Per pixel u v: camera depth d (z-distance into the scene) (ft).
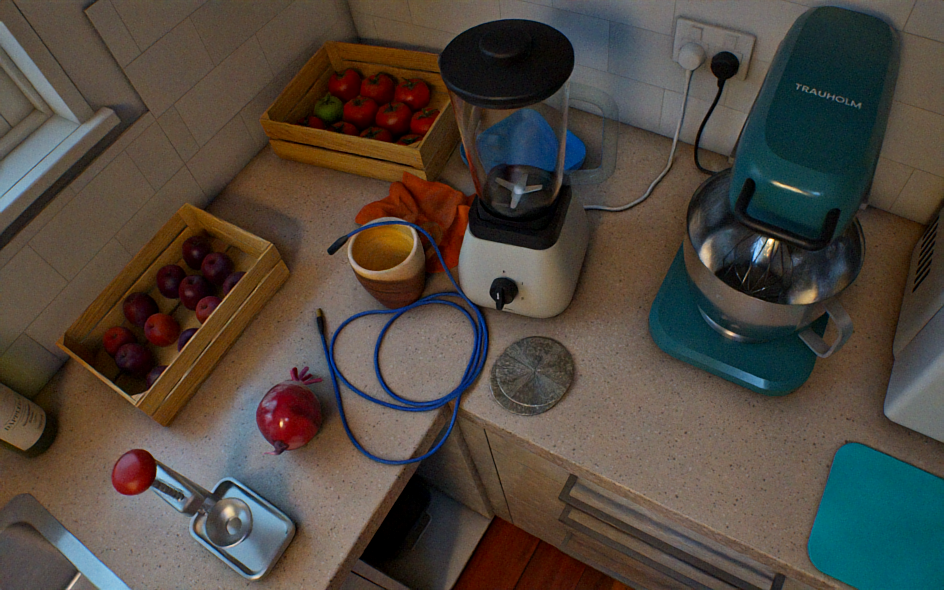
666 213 3.141
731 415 2.524
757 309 2.165
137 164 3.014
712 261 2.715
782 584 2.447
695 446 2.472
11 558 2.638
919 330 2.315
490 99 1.925
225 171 3.567
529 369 2.727
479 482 3.981
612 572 3.733
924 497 2.217
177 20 2.884
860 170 1.720
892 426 2.403
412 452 2.600
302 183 3.549
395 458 2.589
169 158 3.177
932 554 2.101
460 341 2.864
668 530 2.781
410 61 3.684
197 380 2.830
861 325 2.672
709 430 2.501
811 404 2.503
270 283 3.054
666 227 3.092
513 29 2.009
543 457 2.641
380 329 2.946
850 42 2.030
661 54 3.025
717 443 2.467
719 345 2.577
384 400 2.742
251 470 2.620
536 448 2.588
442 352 2.843
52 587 2.895
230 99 3.386
